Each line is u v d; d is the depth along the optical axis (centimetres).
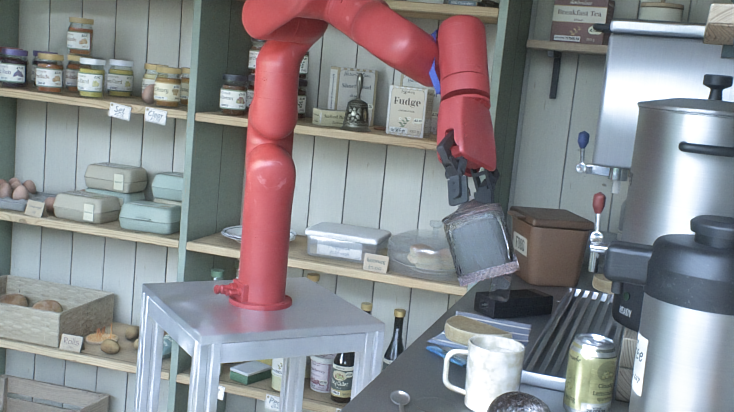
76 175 292.7
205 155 251.4
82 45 268.5
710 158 139.0
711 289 107.5
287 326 174.6
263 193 180.8
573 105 244.2
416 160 258.5
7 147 295.0
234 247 246.5
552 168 247.6
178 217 257.4
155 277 288.2
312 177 268.5
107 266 293.0
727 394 109.3
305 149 268.3
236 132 267.0
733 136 138.1
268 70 178.4
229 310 181.5
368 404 133.2
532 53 245.9
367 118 234.1
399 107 231.8
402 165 259.9
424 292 262.1
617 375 147.3
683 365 109.8
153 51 279.6
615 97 174.8
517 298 186.4
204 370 165.9
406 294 263.8
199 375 165.6
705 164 139.3
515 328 179.3
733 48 128.1
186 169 245.5
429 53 147.4
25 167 298.0
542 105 246.6
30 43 292.2
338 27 163.2
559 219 214.8
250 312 181.5
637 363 115.8
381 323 182.5
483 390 132.7
